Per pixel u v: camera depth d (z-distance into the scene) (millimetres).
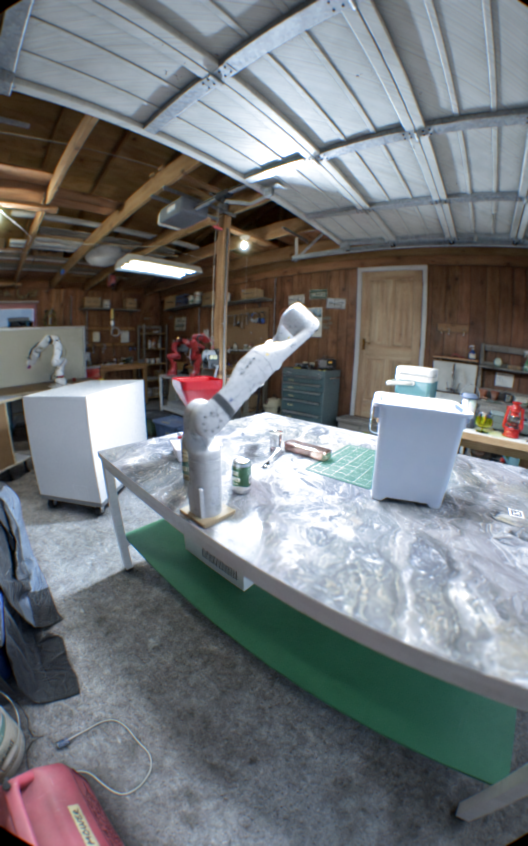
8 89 447
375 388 3760
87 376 5027
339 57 550
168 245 4900
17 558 1133
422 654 385
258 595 1108
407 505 902
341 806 427
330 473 1161
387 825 354
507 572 534
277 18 418
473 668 326
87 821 262
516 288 2403
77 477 1849
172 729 659
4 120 719
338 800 446
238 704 785
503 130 683
